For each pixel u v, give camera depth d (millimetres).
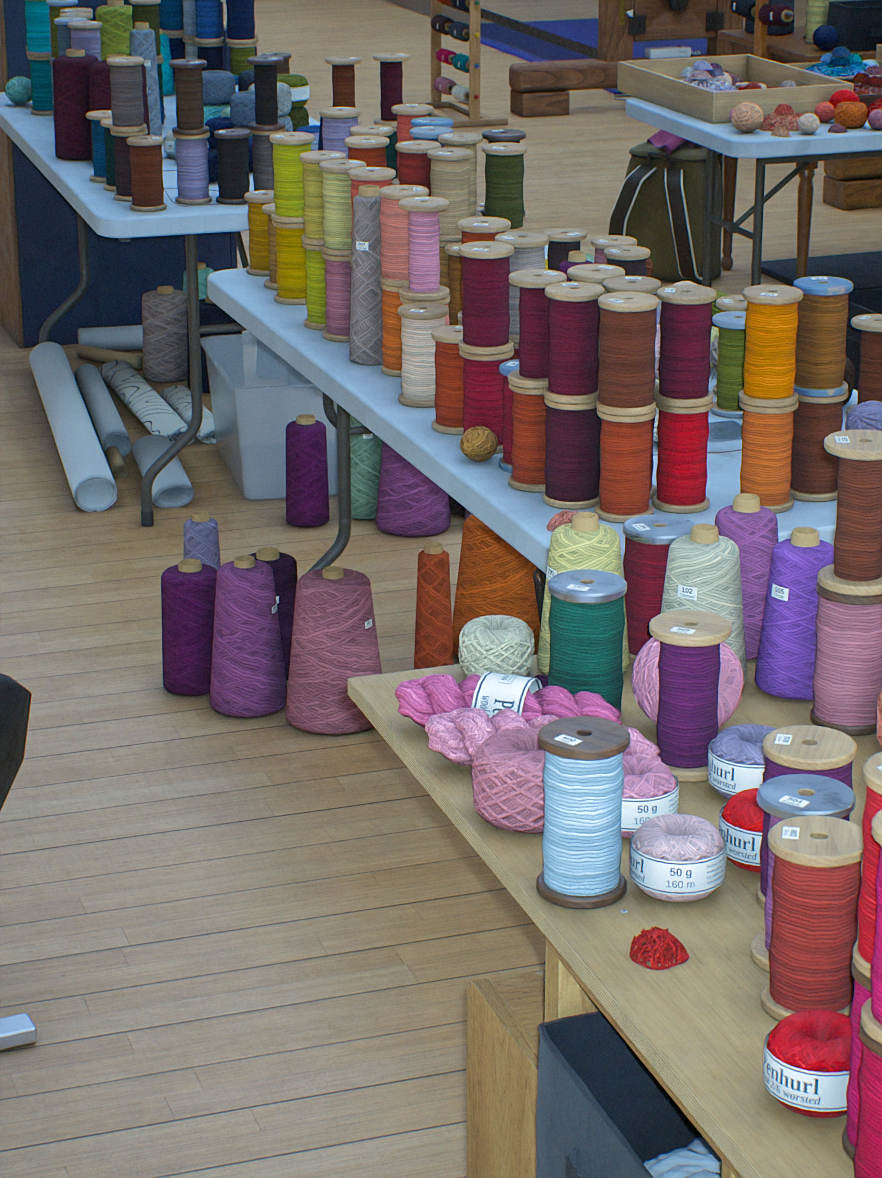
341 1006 3728
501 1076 2562
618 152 10468
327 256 4373
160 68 6616
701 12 11457
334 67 5546
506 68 12728
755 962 2148
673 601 2688
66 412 6442
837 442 2537
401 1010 3717
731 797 2328
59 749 4625
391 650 5096
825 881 2006
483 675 2582
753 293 3421
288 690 4725
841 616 2574
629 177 8123
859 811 2435
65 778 4503
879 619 2575
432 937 3932
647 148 8122
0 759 3250
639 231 8216
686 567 2669
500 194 4500
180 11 7063
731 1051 2009
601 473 3471
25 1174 3312
